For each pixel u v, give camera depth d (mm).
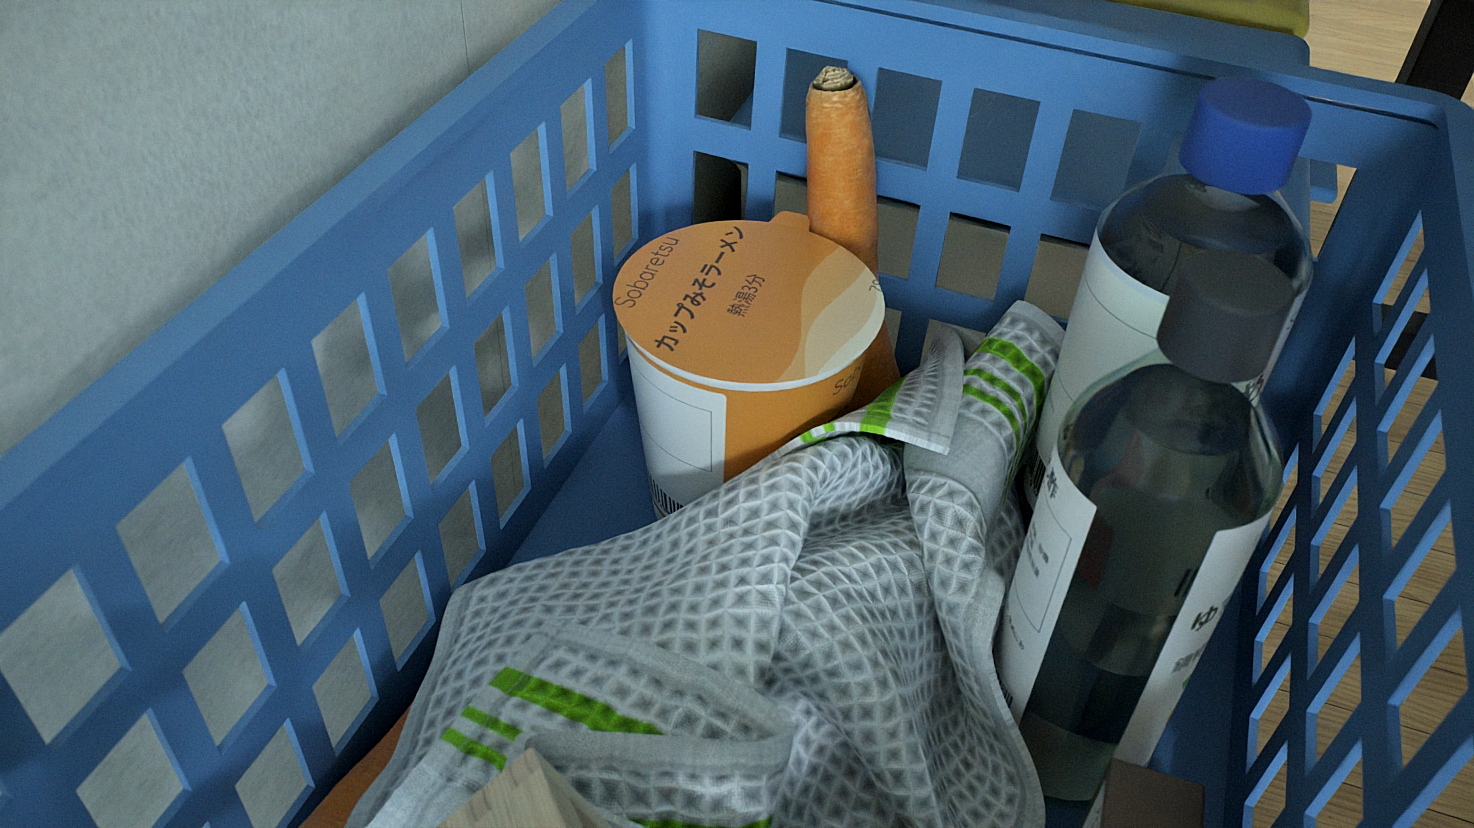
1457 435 300
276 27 366
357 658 522
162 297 350
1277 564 1136
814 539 438
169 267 349
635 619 371
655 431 443
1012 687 386
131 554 366
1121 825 318
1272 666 405
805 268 448
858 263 453
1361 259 430
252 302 283
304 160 396
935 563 402
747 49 834
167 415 272
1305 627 381
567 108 579
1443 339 333
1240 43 839
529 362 447
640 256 449
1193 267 298
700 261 448
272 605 330
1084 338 404
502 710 346
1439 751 255
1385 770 281
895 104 746
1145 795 325
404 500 389
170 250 348
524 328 435
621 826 296
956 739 422
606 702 345
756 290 436
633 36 460
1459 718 251
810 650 367
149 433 268
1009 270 484
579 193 450
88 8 298
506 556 473
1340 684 1036
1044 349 459
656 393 425
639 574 398
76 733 270
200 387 280
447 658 393
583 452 523
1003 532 449
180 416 276
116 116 316
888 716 371
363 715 398
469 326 395
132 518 362
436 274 370
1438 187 382
